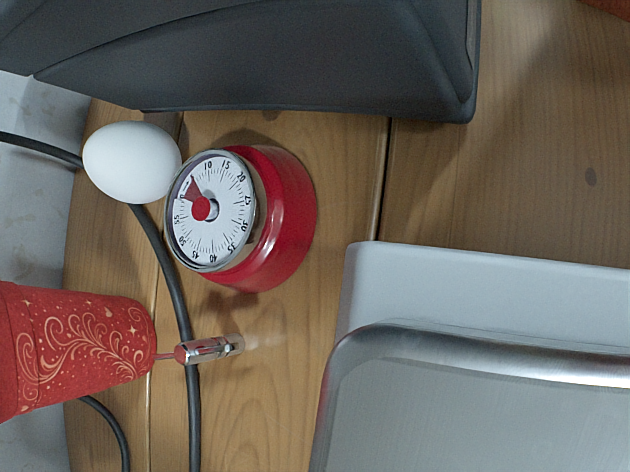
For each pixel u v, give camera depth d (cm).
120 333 19.8
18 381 13.6
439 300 8.4
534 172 13.0
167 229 17.5
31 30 9.3
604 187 11.5
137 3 8.0
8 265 24.6
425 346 6.5
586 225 11.9
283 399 17.9
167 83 15.2
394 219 15.8
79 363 17.0
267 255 16.2
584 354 5.3
